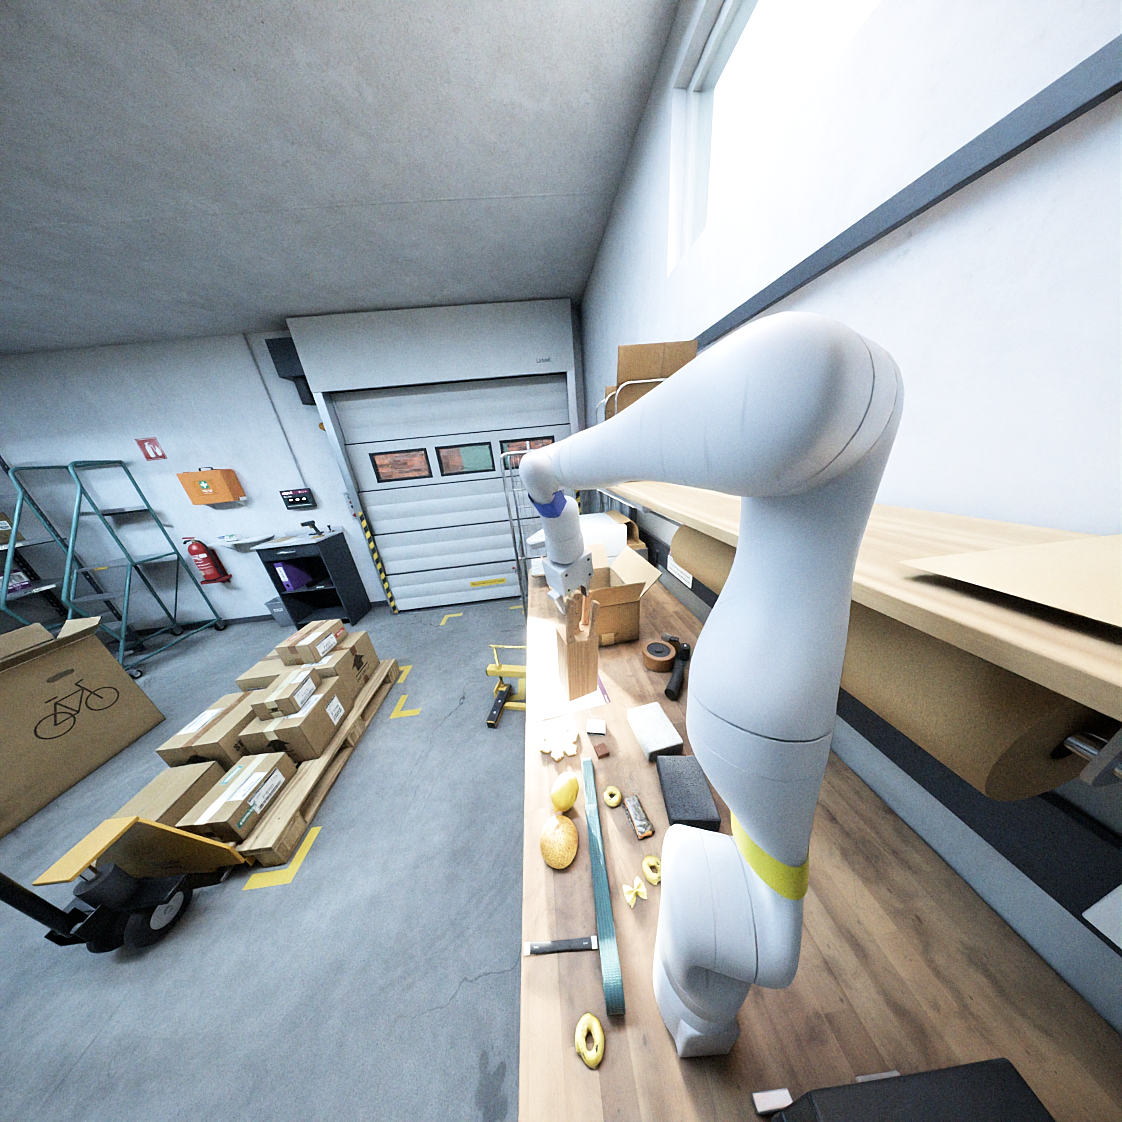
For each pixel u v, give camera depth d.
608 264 1.698
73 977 0.948
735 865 0.248
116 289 1.736
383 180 1.263
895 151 0.415
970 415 0.378
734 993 0.256
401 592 3.203
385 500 2.918
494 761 1.565
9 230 1.273
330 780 1.521
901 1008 0.336
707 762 0.206
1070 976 0.338
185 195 1.225
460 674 2.241
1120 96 0.253
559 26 0.845
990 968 0.353
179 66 0.838
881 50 0.412
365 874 1.162
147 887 1.006
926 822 0.476
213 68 0.852
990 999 0.333
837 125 0.482
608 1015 0.346
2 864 1.274
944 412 0.403
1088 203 0.277
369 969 0.931
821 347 0.114
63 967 0.971
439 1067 0.760
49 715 1.570
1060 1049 0.298
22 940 1.038
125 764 1.729
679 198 1.003
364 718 1.893
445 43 0.858
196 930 1.042
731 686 0.184
